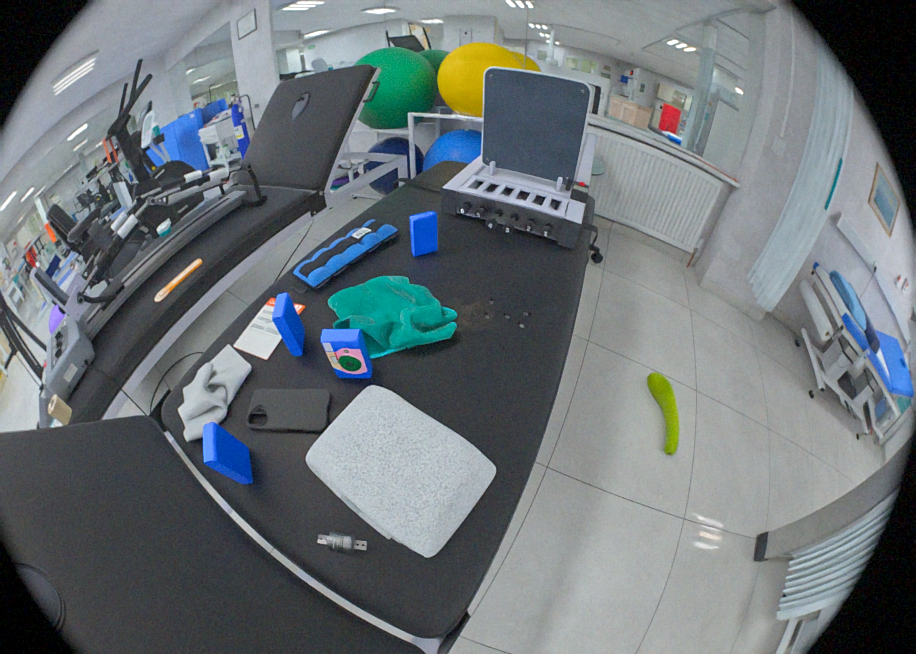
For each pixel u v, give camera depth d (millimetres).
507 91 636
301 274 640
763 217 943
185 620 131
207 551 246
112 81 1198
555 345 548
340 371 481
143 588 127
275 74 1843
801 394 916
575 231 693
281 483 378
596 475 851
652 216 1531
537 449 433
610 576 624
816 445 672
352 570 306
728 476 754
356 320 511
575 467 876
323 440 388
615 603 559
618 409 1004
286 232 993
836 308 604
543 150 731
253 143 1175
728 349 1173
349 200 2071
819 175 388
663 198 1406
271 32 1474
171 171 1762
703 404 982
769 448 776
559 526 755
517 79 595
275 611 217
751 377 1045
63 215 756
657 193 1411
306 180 1054
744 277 1246
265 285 1458
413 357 531
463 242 764
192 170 2002
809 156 420
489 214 790
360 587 292
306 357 529
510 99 651
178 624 119
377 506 329
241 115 2086
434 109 1773
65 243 891
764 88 494
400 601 282
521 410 464
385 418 401
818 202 452
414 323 531
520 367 516
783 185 726
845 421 648
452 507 341
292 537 328
